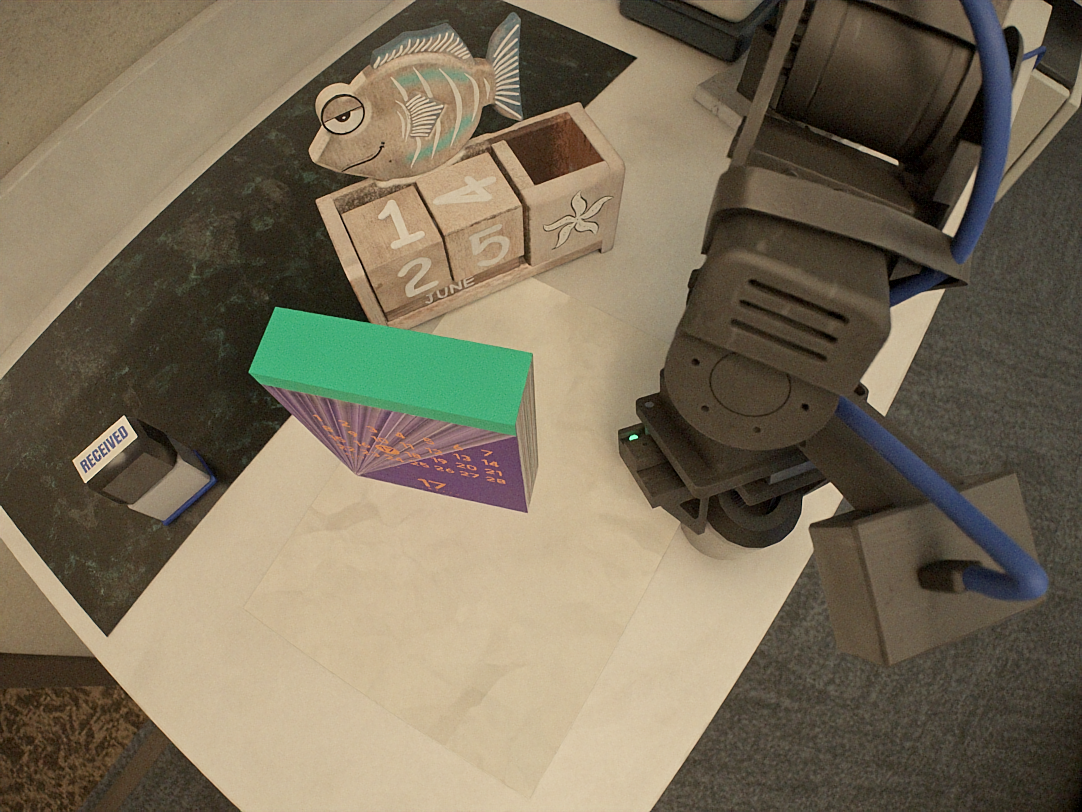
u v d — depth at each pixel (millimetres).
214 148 509
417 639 364
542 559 380
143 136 446
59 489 398
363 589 374
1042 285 1503
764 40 441
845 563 182
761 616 365
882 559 172
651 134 501
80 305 452
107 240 473
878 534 173
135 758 1132
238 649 362
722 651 359
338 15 533
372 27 561
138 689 353
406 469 350
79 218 439
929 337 1446
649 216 470
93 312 450
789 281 160
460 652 361
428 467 334
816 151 200
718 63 534
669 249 459
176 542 385
